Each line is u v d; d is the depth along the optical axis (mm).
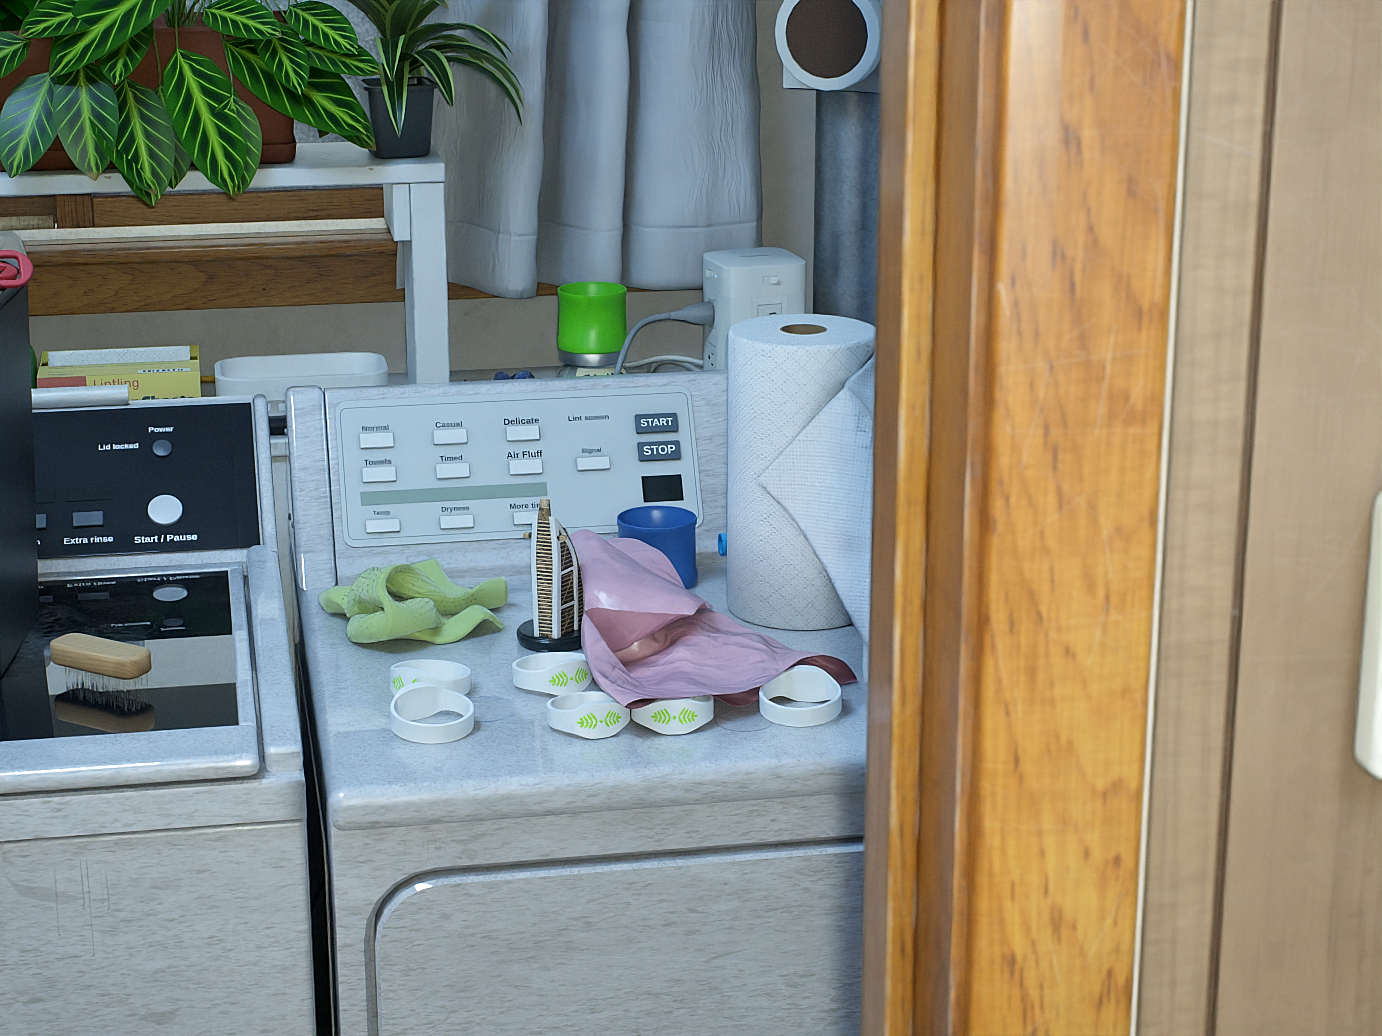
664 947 2208
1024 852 877
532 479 2685
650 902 2193
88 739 2127
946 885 898
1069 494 840
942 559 880
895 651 908
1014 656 856
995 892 881
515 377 2966
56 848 2091
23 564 2347
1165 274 822
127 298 3090
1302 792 901
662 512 2655
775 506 2461
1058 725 864
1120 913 886
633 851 2186
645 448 2708
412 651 2440
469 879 2159
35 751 2102
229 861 2121
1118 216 815
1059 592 850
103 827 2089
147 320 3116
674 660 2366
